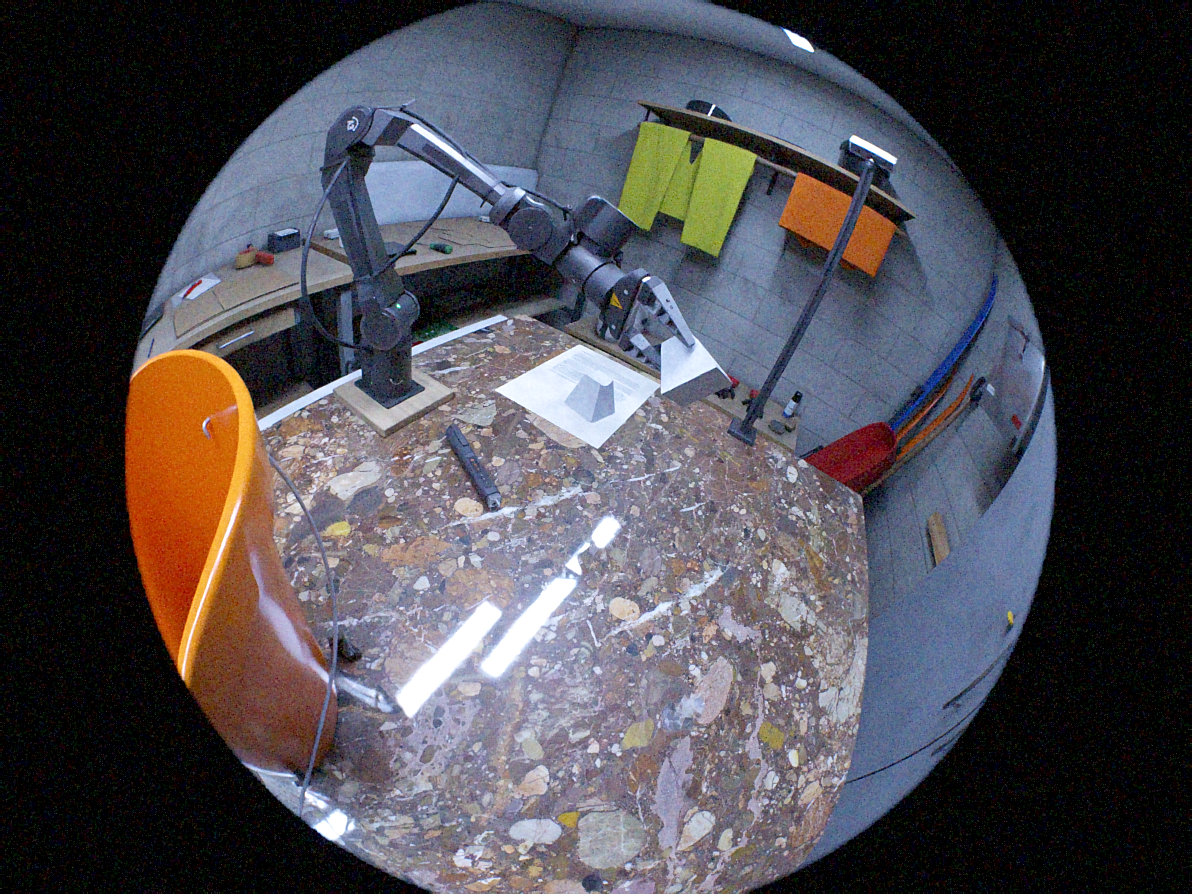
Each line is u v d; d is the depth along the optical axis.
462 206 1.831
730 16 0.679
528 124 1.827
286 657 0.147
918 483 1.482
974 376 1.218
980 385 1.143
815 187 1.256
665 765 0.293
